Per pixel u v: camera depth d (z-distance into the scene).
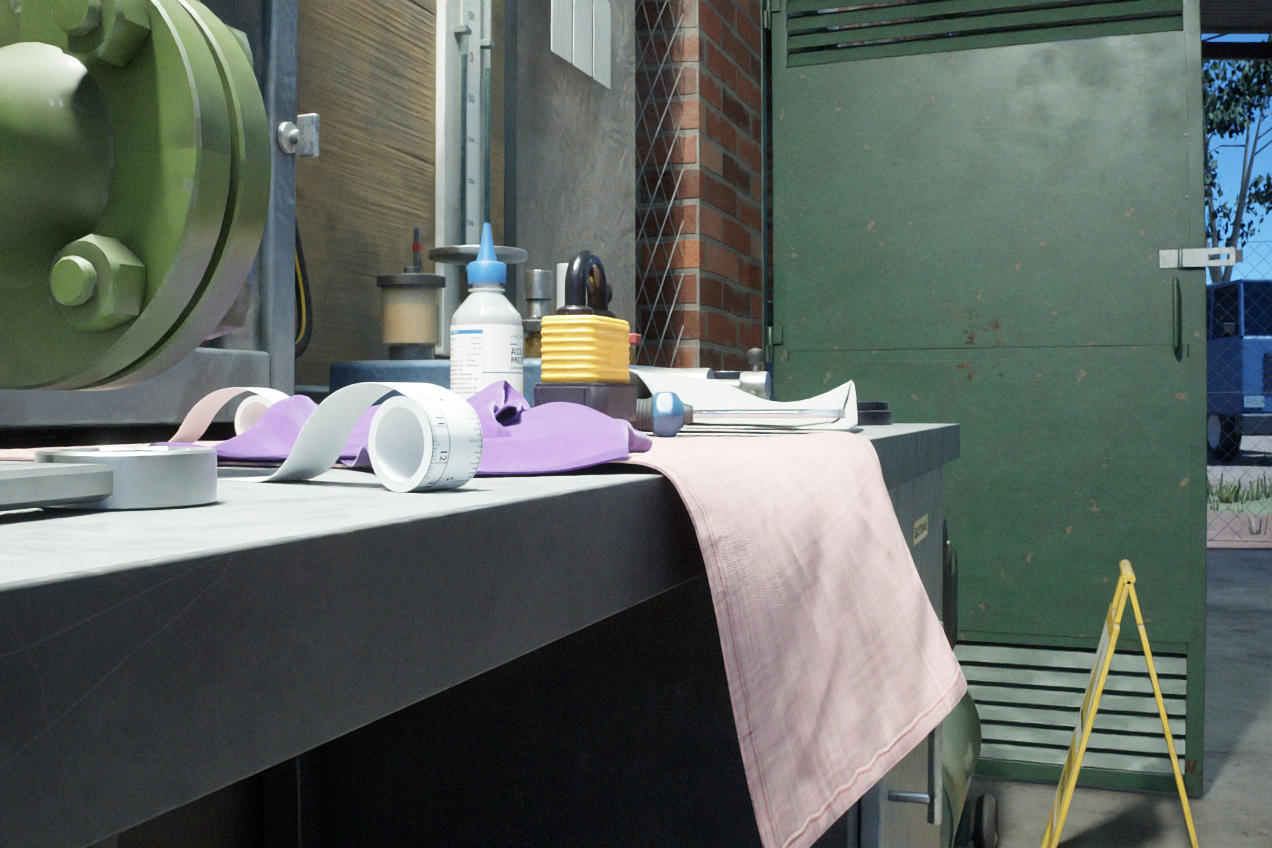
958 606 3.012
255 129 0.432
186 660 0.202
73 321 0.399
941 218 3.032
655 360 2.451
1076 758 2.197
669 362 2.656
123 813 0.187
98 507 0.283
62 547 0.212
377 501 0.316
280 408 0.540
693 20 2.642
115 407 0.732
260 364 0.866
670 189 2.656
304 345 1.113
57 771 0.175
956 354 3.019
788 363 3.182
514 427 0.531
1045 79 2.935
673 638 1.078
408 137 1.427
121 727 0.187
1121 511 2.867
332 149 1.280
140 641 0.191
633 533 0.406
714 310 2.744
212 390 0.817
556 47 1.765
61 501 0.269
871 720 0.517
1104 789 2.896
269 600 0.223
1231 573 6.563
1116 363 2.872
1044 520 2.935
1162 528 2.831
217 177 0.412
